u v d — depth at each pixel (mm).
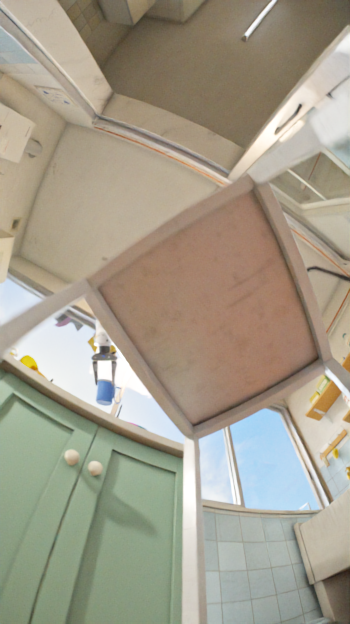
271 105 1695
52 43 492
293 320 418
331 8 974
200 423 492
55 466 392
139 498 429
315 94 360
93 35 1084
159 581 254
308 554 625
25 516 253
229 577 529
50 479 352
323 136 128
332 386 1594
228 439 1461
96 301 383
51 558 205
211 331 425
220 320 418
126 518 367
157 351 437
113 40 1337
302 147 162
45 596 131
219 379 455
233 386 461
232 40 1433
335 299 2201
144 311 414
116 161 1901
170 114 1308
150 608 190
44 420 479
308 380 431
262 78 1593
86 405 568
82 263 2192
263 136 714
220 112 1748
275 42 1397
